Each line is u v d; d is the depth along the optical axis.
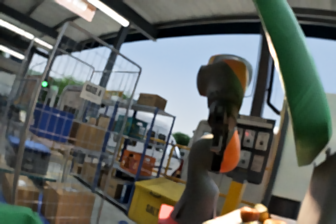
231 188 2.576
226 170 0.996
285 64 0.297
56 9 5.907
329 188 0.233
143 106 3.028
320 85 0.261
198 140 1.050
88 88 1.400
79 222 1.532
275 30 0.318
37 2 5.487
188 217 0.929
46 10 6.035
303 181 0.863
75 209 1.492
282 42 0.306
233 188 2.561
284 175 0.930
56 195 1.383
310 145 0.270
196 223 0.912
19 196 1.308
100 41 1.407
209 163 0.995
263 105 2.682
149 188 2.522
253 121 2.591
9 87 9.636
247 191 3.304
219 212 3.449
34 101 1.100
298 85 0.278
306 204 0.499
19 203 1.306
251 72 0.951
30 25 6.531
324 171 0.322
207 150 0.994
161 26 5.736
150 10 5.175
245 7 3.960
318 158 0.846
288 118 0.965
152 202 2.466
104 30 7.014
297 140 0.274
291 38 0.298
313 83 0.265
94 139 1.666
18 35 5.515
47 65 1.127
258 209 0.773
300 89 0.275
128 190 2.926
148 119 8.072
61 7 5.741
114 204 2.999
